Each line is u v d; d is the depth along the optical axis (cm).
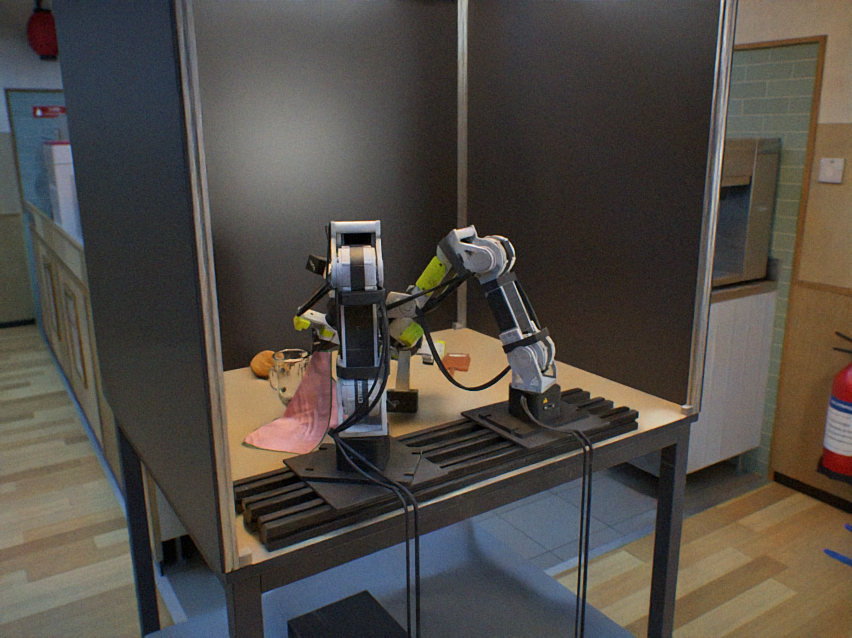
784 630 216.4
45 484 310.6
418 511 109.9
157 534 241.4
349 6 183.4
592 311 177.7
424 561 212.3
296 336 194.2
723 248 291.6
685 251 152.6
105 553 259.3
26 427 371.0
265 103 176.7
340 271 111.0
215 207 175.2
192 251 89.1
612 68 161.6
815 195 275.5
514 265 199.8
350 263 111.2
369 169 196.0
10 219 544.9
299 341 195.0
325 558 110.7
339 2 181.7
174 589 238.6
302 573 109.0
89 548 262.6
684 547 259.6
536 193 188.2
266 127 178.0
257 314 186.8
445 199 211.6
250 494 116.5
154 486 237.5
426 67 199.2
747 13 288.0
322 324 139.9
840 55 260.7
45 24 507.7
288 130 181.3
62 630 219.4
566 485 305.5
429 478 117.5
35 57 533.6
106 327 151.0
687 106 147.1
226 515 99.4
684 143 149.0
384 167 198.4
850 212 265.6
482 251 135.4
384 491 113.4
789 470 299.1
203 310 91.3
